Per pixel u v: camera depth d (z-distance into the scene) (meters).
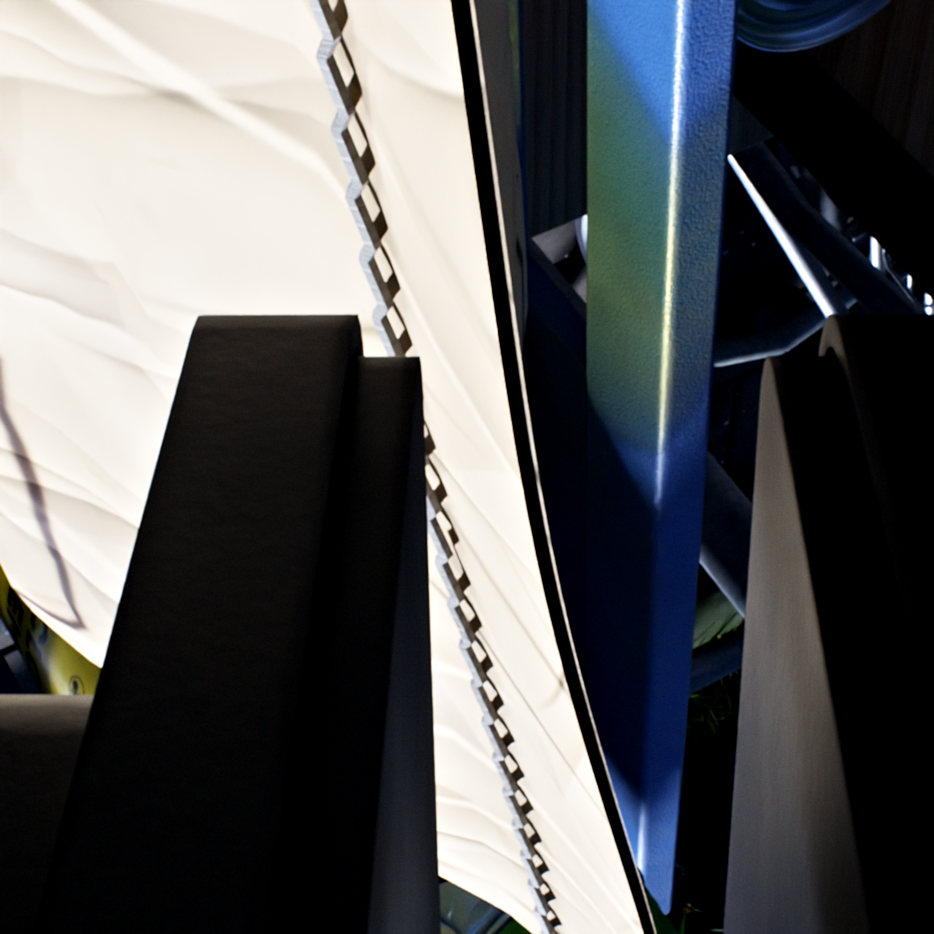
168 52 0.172
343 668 0.055
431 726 0.077
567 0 0.634
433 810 0.078
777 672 0.066
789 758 0.063
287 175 0.178
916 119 0.616
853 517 0.060
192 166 0.183
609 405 0.386
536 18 0.633
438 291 0.160
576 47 0.650
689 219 0.332
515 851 0.265
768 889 0.068
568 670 0.201
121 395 0.219
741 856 0.077
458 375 0.168
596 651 0.452
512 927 0.331
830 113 0.655
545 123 0.667
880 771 0.051
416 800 0.067
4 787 0.061
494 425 0.165
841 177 0.664
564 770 0.223
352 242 0.179
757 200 1.461
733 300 2.296
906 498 0.059
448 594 0.220
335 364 0.065
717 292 0.350
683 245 0.336
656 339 0.355
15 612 0.485
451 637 0.229
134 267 0.199
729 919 0.081
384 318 0.180
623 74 0.323
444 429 0.186
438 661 0.236
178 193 0.189
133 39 0.173
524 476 0.173
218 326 0.067
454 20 0.129
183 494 0.059
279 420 0.063
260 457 0.061
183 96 0.175
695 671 2.202
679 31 0.302
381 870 0.052
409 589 0.063
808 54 0.655
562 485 0.434
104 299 0.209
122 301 0.208
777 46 0.519
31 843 0.059
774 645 0.067
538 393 0.424
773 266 2.290
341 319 0.068
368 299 0.184
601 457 0.401
